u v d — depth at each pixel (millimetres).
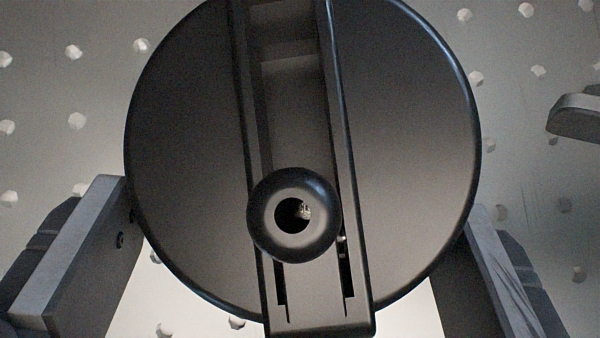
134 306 308
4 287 74
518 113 340
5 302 71
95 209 84
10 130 331
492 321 73
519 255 88
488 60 344
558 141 339
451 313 90
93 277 79
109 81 327
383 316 315
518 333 69
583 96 137
